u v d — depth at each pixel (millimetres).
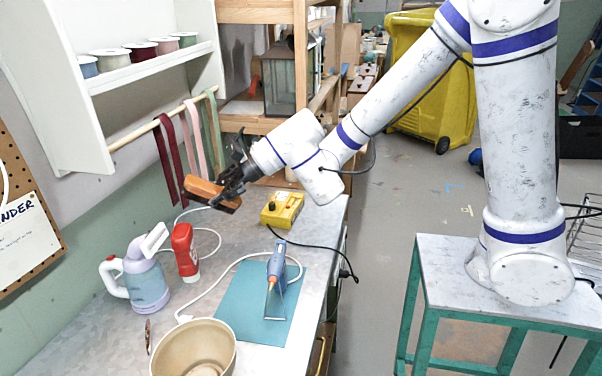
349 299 2118
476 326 1951
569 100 5240
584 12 5381
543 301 845
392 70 915
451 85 3442
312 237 1171
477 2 627
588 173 3389
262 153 938
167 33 1152
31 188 760
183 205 1101
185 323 761
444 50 831
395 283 2224
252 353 815
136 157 1089
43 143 789
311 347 825
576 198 3029
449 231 2669
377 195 3129
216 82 1268
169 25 1159
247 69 1841
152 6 1074
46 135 775
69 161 798
